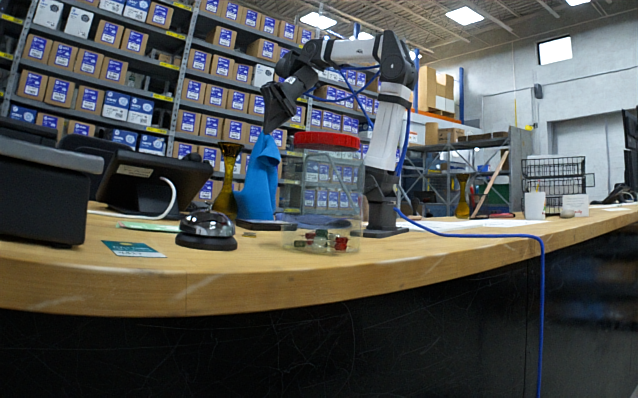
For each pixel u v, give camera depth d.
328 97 3.569
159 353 0.294
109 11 2.260
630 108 7.057
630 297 1.475
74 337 0.239
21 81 1.743
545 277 0.900
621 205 2.140
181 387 0.296
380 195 0.829
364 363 0.472
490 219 1.464
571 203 1.437
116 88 2.228
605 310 1.208
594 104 7.576
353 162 3.645
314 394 0.404
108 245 0.330
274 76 3.190
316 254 0.500
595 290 1.152
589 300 1.102
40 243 0.259
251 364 0.362
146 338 0.290
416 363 0.540
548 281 0.909
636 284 1.573
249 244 0.523
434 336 0.582
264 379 0.366
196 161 0.771
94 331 0.255
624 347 1.351
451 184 6.871
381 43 0.955
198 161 0.775
